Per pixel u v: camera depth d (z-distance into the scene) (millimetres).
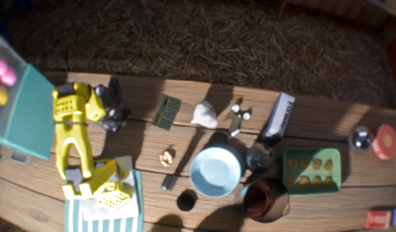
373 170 572
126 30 1859
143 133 631
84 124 364
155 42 1805
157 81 681
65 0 2049
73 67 1761
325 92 1636
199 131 630
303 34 1816
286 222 543
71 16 1961
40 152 566
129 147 620
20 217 549
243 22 1856
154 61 1747
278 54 1748
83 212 551
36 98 532
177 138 625
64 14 1980
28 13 2029
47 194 576
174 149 616
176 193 578
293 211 552
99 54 1790
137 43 1808
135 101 662
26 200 568
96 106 442
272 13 1892
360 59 1737
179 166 601
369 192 551
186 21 1868
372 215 517
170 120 640
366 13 1721
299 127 626
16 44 1902
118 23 1890
